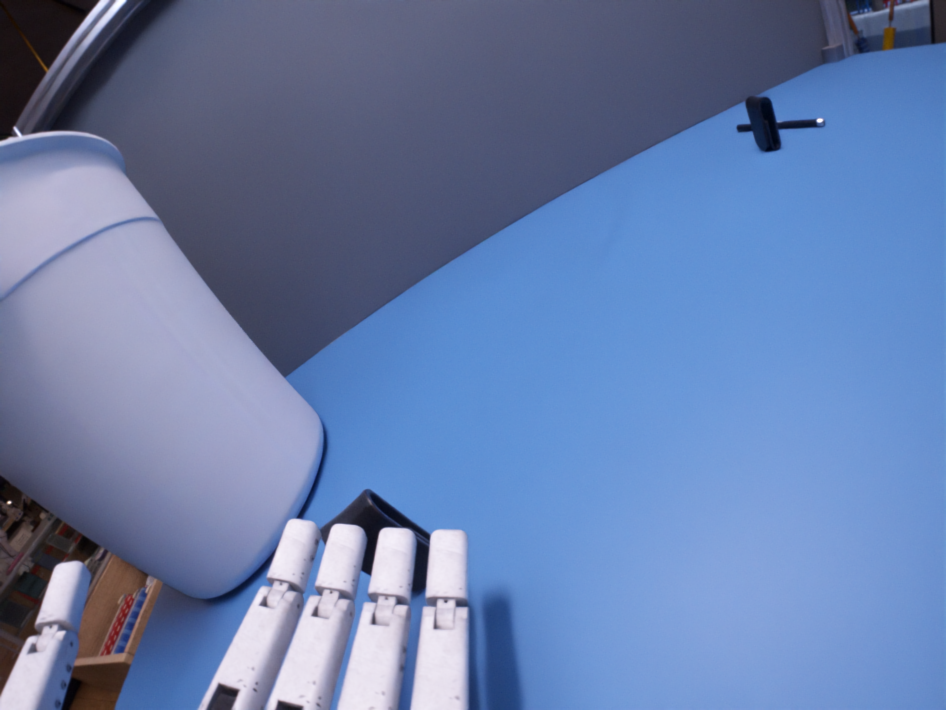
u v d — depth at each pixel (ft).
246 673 0.226
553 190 1.867
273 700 0.207
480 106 1.601
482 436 0.819
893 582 0.207
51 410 0.476
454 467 0.790
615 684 0.317
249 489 0.814
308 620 0.297
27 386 0.439
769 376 0.504
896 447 0.290
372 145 1.622
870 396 0.356
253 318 1.943
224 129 1.420
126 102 1.194
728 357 0.588
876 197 0.568
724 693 0.244
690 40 1.468
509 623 0.457
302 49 1.310
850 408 0.370
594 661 0.354
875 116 0.778
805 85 1.369
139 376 0.632
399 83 1.487
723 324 0.649
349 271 1.920
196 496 0.705
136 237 0.693
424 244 1.917
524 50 1.472
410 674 0.449
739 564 0.344
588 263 1.148
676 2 1.348
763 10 1.348
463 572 0.368
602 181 1.721
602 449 0.618
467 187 1.802
